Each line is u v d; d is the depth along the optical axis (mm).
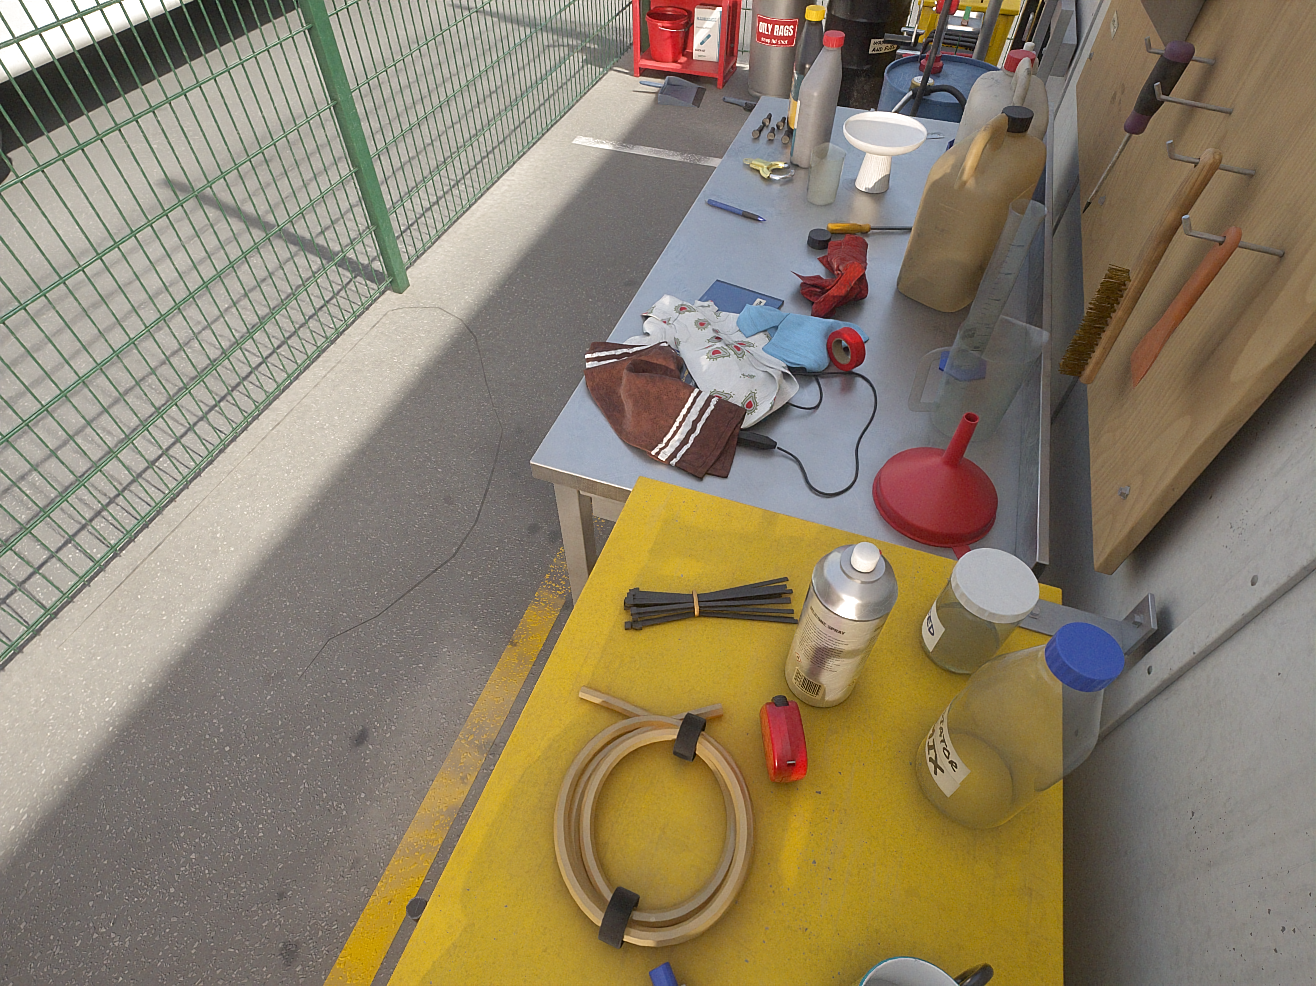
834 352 1127
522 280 2713
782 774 587
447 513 1997
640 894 570
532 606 1804
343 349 2456
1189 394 661
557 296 2647
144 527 1970
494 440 2177
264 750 1576
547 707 669
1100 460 834
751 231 1392
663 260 1329
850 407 1076
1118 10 1370
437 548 1921
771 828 601
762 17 3461
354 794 1515
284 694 1659
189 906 1383
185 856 1440
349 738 1592
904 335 1185
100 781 1535
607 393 1088
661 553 780
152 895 1395
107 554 1824
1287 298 546
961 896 568
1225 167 657
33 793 1519
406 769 1548
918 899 567
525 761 637
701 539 792
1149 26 1127
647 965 539
